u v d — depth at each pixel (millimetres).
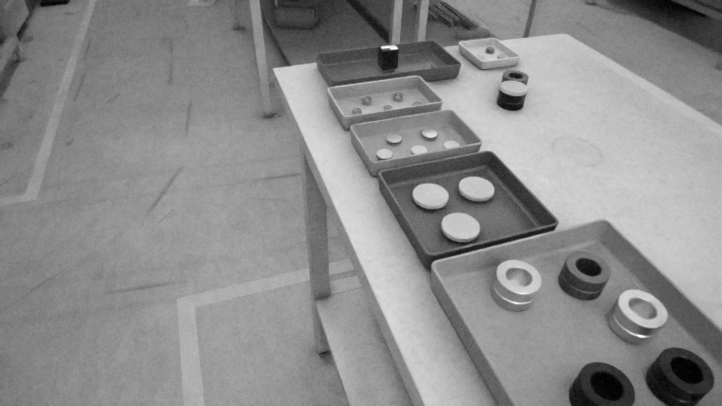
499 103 703
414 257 472
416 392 370
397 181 554
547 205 535
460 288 439
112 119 2215
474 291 436
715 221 517
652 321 380
